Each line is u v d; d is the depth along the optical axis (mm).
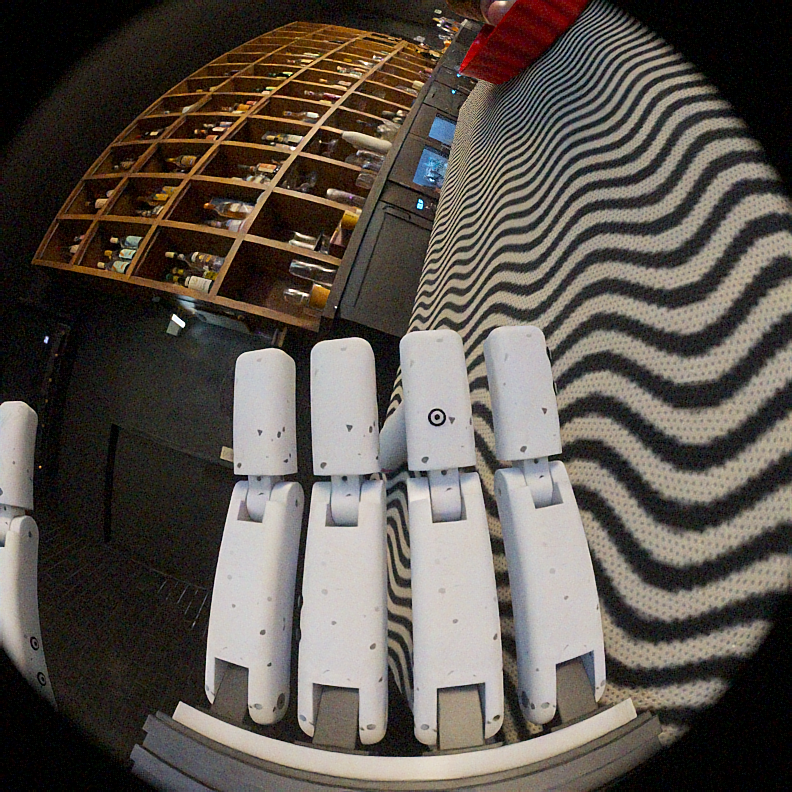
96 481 1088
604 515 56
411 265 1094
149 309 1263
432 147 1197
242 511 53
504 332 55
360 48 1403
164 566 1229
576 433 75
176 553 1269
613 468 58
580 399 77
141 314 1246
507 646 64
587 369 76
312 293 1024
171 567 1244
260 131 1239
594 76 53
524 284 119
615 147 58
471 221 200
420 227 1122
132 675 398
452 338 56
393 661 119
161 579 1115
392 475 221
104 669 325
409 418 55
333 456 54
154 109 905
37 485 878
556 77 86
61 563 644
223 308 1082
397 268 1075
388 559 178
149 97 959
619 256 65
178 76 1034
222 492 1399
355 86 1324
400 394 261
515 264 129
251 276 1410
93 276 865
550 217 104
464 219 217
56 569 579
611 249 69
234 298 1289
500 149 168
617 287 67
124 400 1196
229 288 1172
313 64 1245
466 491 51
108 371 1166
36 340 936
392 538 183
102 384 1148
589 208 79
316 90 1297
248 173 1335
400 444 172
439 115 1272
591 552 55
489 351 59
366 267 1034
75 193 746
